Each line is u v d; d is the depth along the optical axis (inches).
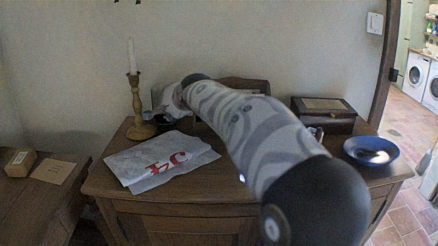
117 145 26.09
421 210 47.22
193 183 20.89
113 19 27.98
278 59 31.19
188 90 15.49
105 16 27.70
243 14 28.50
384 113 109.00
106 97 32.86
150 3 27.42
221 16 28.57
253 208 21.22
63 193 21.34
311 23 28.98
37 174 23.31
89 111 33.76
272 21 28.92
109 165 21.89
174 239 23.94
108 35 28.89
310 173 6.10
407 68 135.97
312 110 27.42
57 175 23.84
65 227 21.07
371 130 29.23
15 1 24.52
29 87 31.36
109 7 27.20
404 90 141.68
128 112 34.04
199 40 29.86
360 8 27.72
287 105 34.22
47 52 29.11
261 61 31.29
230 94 11.40
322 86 33.00
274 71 31.93
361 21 28.57
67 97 32.56
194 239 23.92
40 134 35.48
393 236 42.32
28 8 25.53
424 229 40.74
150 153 23.55
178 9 27.97
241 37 29.82
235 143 8.67
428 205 47.94
